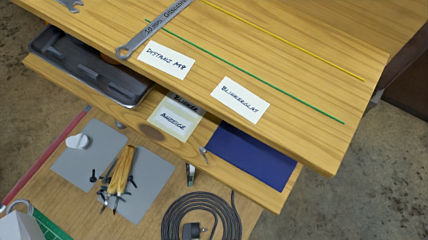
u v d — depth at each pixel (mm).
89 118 923
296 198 1709
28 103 1851
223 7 408
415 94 1772
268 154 558
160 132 573
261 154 556
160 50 377
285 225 1652
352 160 1810
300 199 1708
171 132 573
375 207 1711
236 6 410
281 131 344
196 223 795
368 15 368
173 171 874
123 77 610
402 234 1662
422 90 1728
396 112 1946
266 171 542
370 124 1905
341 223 1669
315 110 356
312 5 397
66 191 839
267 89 363
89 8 397
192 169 722
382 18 363
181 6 399
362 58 387
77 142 845
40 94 1877
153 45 379
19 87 1889
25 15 2097
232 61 376
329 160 333
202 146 567
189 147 565
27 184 841
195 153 561
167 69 367
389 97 1929
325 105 359
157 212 829
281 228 1645
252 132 348
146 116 584
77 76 575
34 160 1722
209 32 391
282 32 397
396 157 1830
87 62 620
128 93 585
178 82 361
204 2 408
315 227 1655
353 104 361
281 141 339
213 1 411
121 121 581
